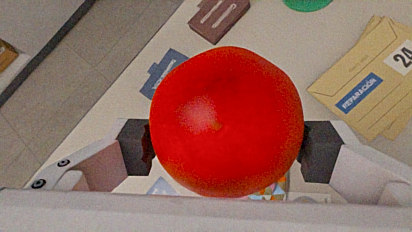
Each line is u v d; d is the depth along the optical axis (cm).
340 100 35.9
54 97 149.2
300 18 42.6
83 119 48.1
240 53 7.8
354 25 40.0
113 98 47.7
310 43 41.0
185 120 7.1
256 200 5.3
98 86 143.2
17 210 5.2
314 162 8.4
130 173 9.7
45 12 138.6
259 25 44.2
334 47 39.8
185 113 7.1
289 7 43.4
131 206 5.2
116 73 142.5
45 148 140.7
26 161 141.5
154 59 47.8
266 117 6.9
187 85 7.3
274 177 7.8
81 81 147.4
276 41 42.6
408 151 33.5
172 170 8.1
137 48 143.7
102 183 8.7
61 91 149.1
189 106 7.1
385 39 36.6
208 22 45.0
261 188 8.1
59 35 158.5
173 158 7.7
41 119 147.1
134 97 46.6
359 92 35.6
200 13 46.0
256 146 6.9
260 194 34.1
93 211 5.1
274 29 43.3
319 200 34.4
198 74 7.4
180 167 7.7
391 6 39.3
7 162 144.7
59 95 148.7
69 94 147.0
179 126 7.2
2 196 5.7
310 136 8.4
